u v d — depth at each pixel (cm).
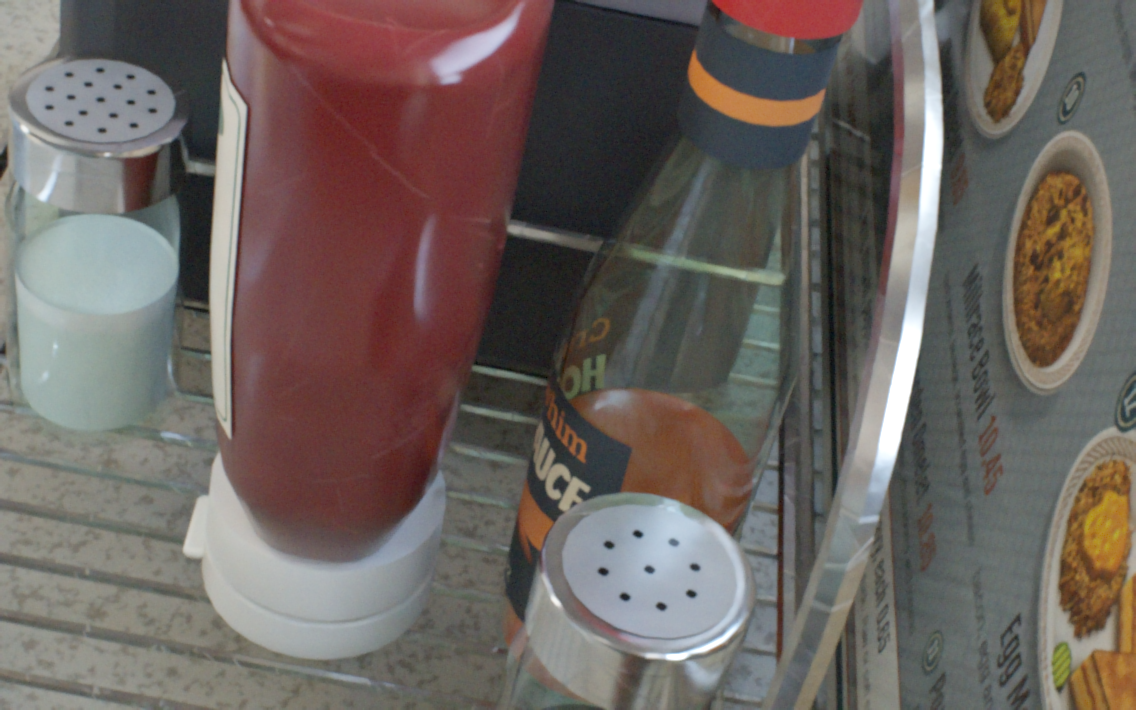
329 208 32.1
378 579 41.2
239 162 32.5
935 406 42.6
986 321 41.3
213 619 47.7
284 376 34.8
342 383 34.7
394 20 31.4
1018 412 38.0
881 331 22.6
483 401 55.4
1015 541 36.1
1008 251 41.4
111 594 47.8
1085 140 39.2
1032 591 34.7
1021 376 38.4
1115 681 30.6
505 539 51.5
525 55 31.7
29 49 64.8
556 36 43.6
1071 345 36.6
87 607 47.3
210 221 48.0
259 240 33.1
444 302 34.0
